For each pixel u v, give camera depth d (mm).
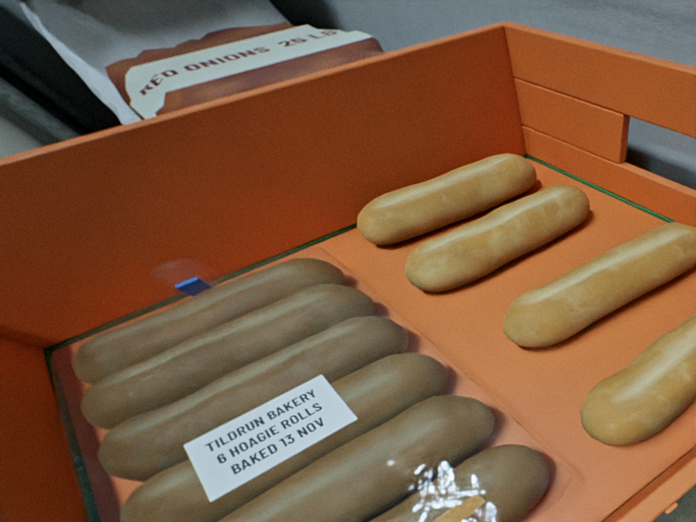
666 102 282
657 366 229
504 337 301
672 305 311
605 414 215
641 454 240
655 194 358
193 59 422
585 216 362
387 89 318
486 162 374
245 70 392
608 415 215
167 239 306
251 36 466
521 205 329
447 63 330
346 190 361
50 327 304
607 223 378
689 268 312
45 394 279
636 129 370
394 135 349
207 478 195
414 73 321
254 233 342
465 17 419
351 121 320
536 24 361
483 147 414
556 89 347
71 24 495
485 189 372
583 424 229
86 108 862
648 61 268
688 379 222
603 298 270
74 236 272
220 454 202
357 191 368
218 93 363
